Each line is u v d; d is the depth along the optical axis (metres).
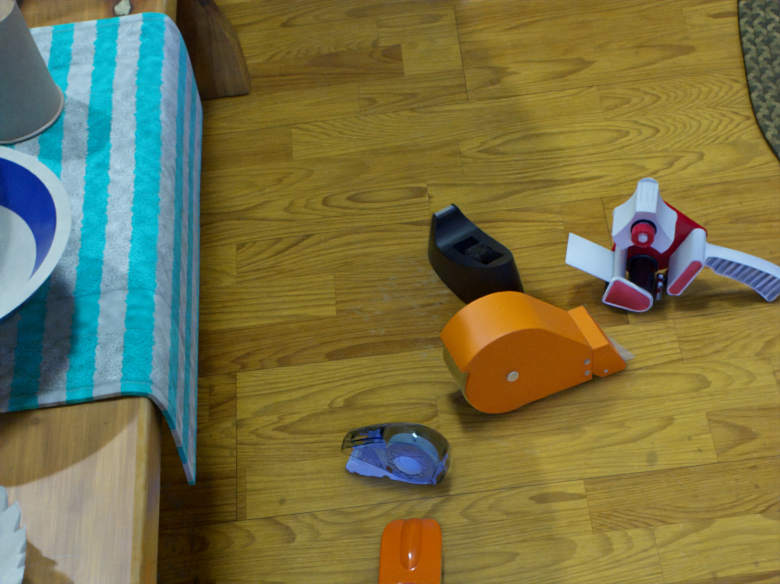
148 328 1.044
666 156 1.781
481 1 1.996
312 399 1.609
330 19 2.004
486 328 1.496
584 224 1.727
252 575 1.480
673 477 1.501
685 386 1.569
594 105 1.849
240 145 1.869
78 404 1.011
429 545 1.435
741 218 1.708
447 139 1.838
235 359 1.654
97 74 1.218
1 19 1.132
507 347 1.500
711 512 1.472
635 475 1.507
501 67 1.910
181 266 1.137
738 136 1.790
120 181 1.135
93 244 1.098
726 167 1.760
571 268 1.687
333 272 1.720
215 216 1.796
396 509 1.511
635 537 1.463
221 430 1.595
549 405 1.572
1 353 1.041
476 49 1.936
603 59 1.900
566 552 1.460
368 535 1.495
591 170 1.780
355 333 1.660
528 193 1.767
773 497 1.475
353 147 1.846
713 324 1.617
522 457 1.535
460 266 1.643
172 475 1.565
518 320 1.497
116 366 1.021
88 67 1.224
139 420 0.998
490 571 1.456
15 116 1.163
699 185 1.747
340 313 1.680
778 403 1.544
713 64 1.873
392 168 1.816
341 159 1.835
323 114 1.889
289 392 1.618
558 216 1.739
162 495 1.551
